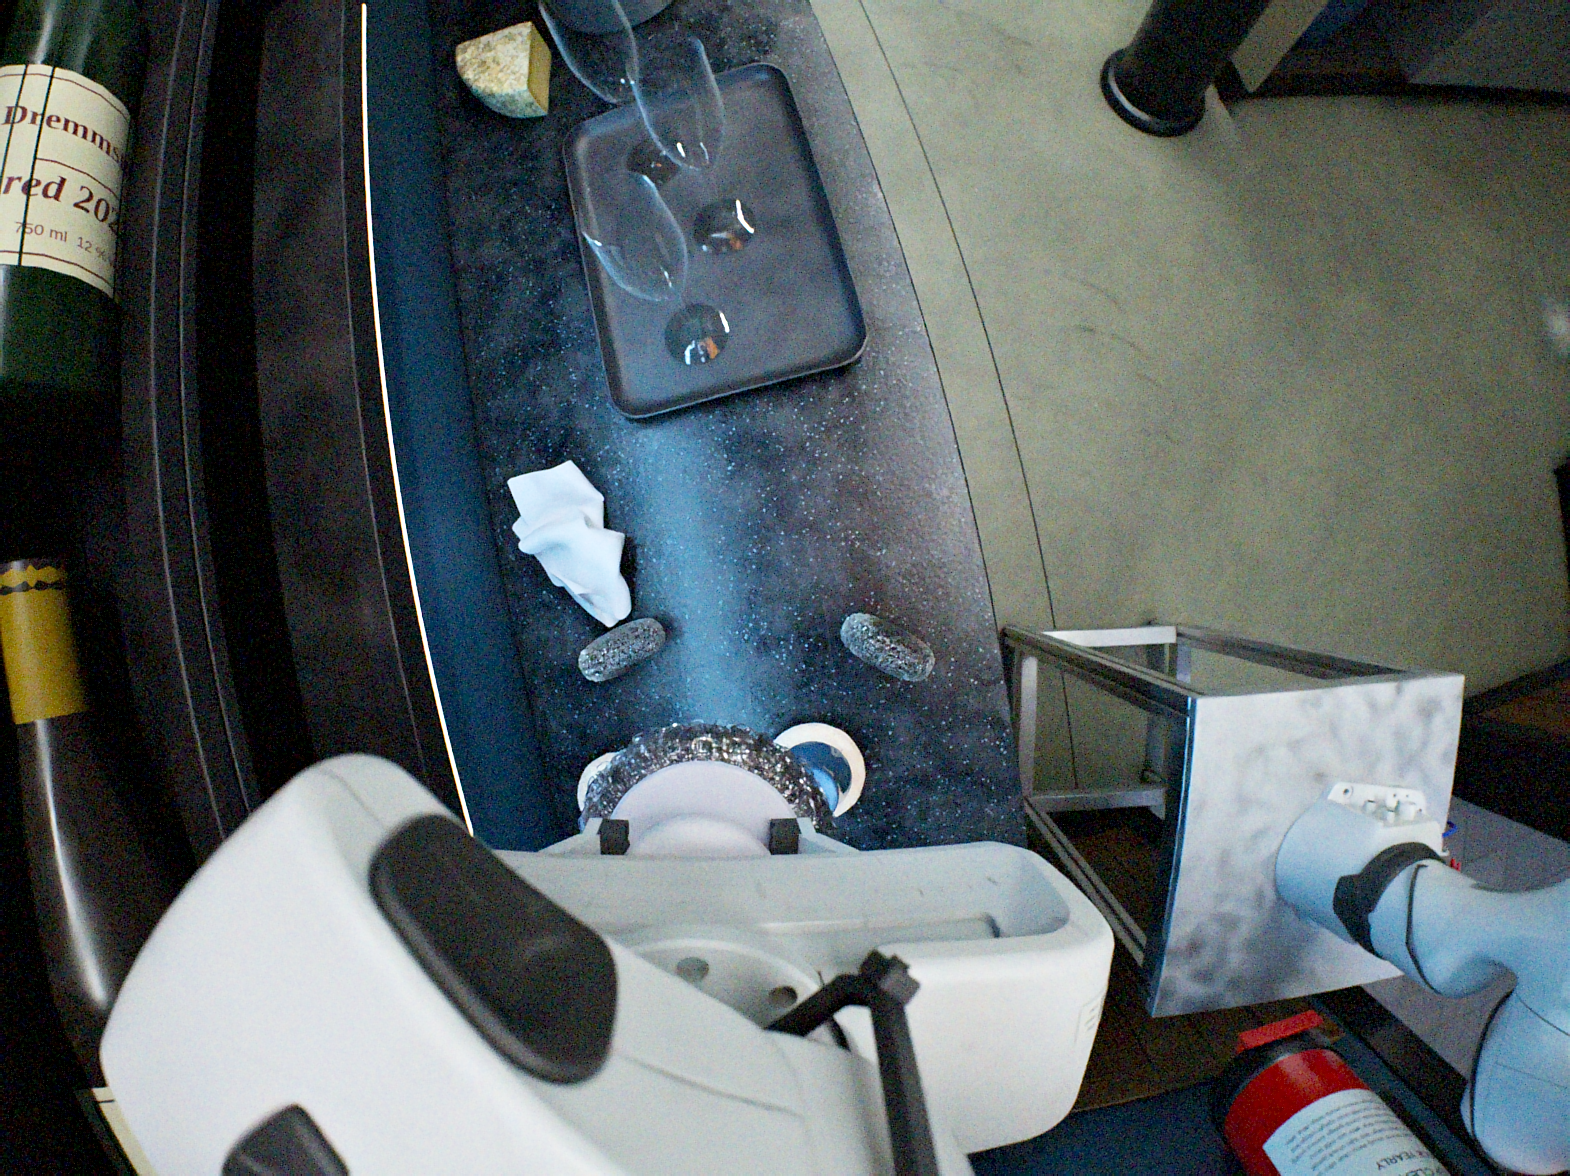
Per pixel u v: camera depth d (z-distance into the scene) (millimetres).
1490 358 958
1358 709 489
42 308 132
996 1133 97
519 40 514
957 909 132
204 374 272
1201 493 1196
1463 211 941
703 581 544
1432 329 1005
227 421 269
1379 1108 282
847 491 513
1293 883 488
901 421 501
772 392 524
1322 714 501
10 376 124
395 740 249
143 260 163
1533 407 924
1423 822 417
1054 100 1217
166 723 164
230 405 268
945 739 502
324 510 254
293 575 260
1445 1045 990
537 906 64
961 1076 96
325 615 256
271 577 263
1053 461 1275
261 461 263
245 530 267
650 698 558
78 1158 124
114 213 158
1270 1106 348
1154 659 1235
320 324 253
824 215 497
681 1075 52
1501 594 981
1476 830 1000
